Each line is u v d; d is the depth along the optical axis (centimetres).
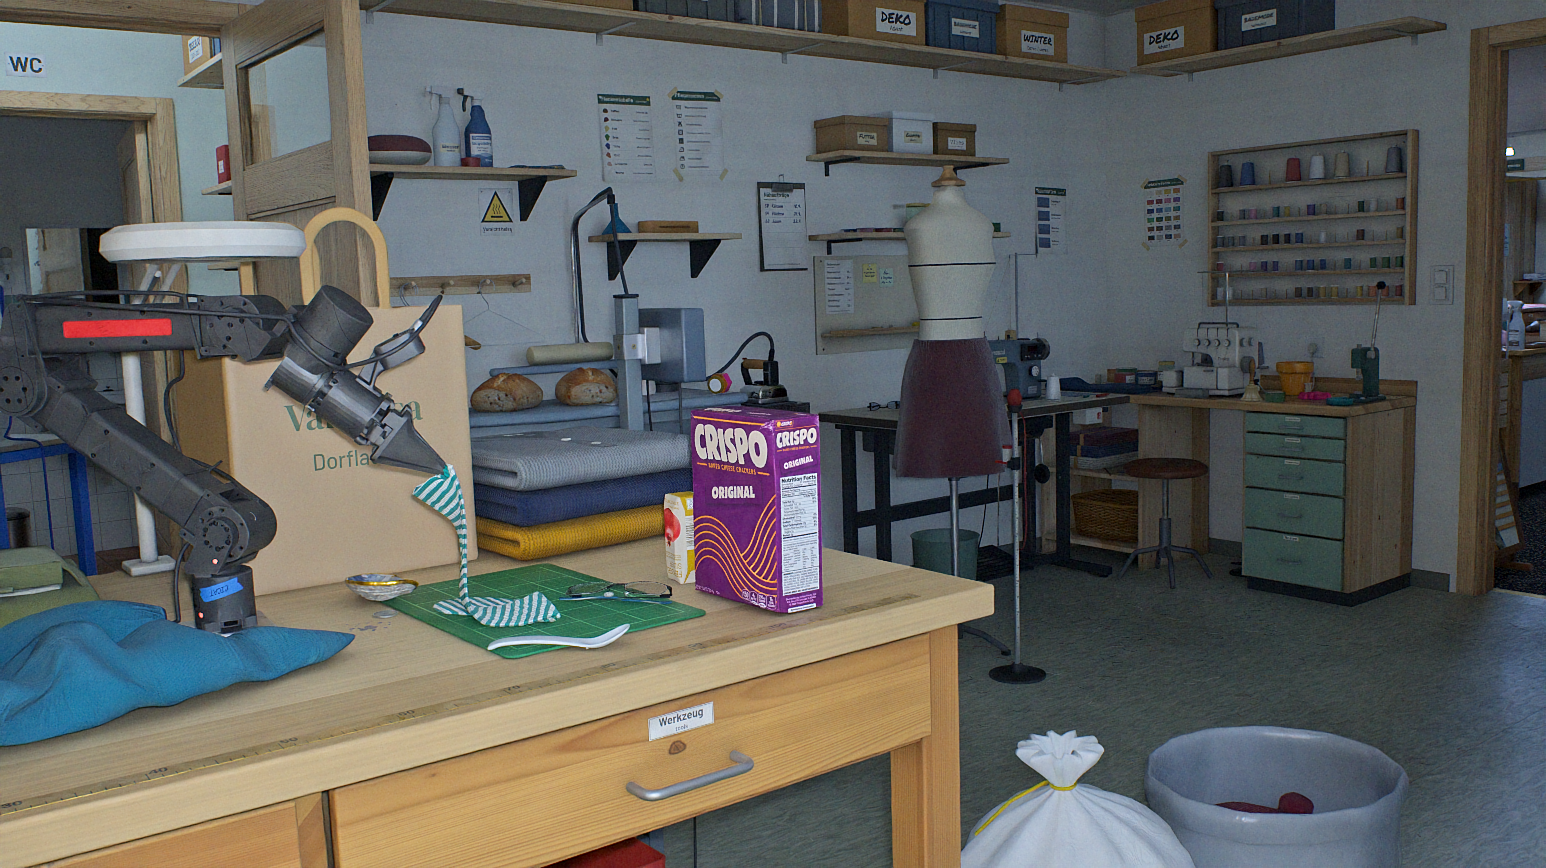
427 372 164.1
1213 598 486.6
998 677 396.6
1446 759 318.7
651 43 437.3
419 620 138.7
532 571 159.9
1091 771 320.8
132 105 500.1
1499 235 464.9
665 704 120.9
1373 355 468.3
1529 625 433.4
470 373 405.8
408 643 129.6
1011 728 353.9
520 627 133.1
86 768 96.7
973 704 375.2
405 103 386.3
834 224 493.0
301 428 154.7
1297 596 482.9
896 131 482.9
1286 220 513.3
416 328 132.4
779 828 293.8
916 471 394.6
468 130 390.2
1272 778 224.1
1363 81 489.4
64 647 104.0
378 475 161.1
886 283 509.9
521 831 112.5
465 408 167.5
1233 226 539.5
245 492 135.2
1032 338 567.6
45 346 130.7
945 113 524.9
